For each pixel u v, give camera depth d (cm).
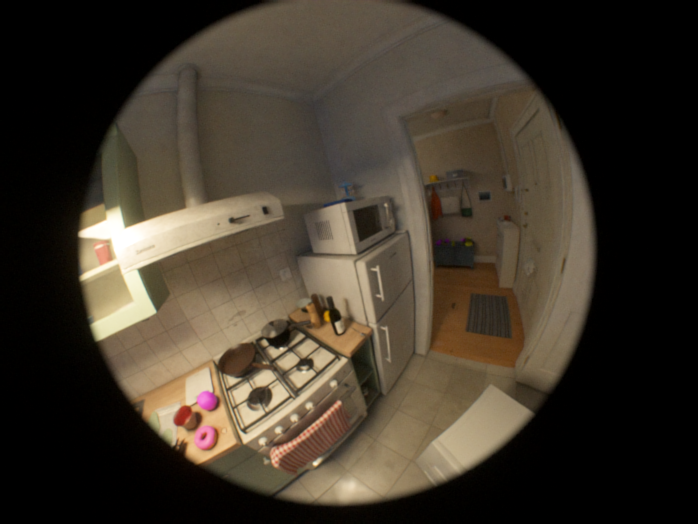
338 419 52.5
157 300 41.2
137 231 28.9
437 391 89.9
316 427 44.7
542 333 48.8
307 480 42.2
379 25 42.7
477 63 35.8
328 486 38.0
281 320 89.5
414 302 124.4
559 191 38.6
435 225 304.5
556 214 52.9
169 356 52.3
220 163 76.5
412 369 119.7
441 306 189.3
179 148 50.4
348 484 38.6
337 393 62.1
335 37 52.1
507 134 114.2
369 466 49.2
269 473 32.8
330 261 86.6
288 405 47.1
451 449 21.8
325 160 134.9
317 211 87.0
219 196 78.5
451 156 233.3
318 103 117.7
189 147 52.6
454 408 70.3
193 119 51.1
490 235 229.3
